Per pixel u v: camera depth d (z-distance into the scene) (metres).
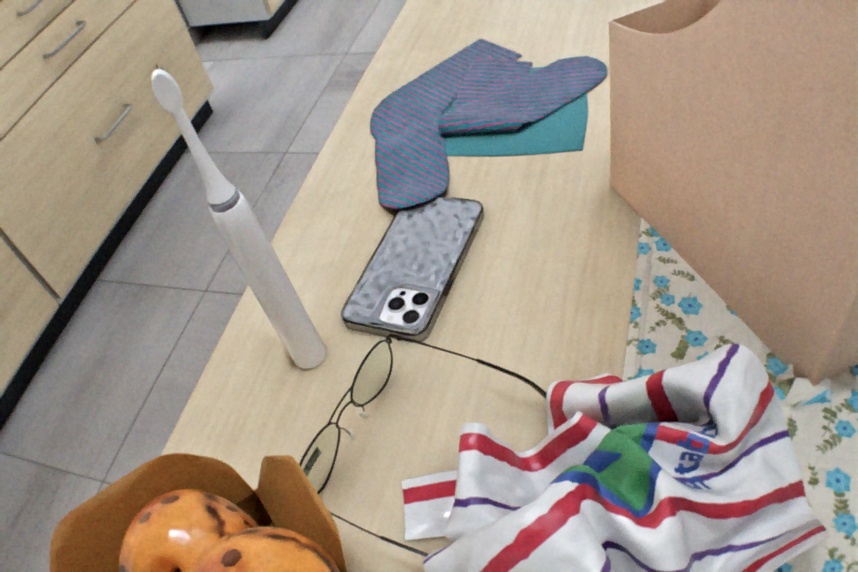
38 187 1.720
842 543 0.377
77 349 1.863
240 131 2.387
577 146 0.640
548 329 0.516
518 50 0.762
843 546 0.376
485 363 0.464
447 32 0.815
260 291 0.461
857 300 0.368
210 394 0.535
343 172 0.678
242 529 0.345
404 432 0.483
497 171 0.638
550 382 0.487
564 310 0.524
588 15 0.787
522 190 0.616
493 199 0.615
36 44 1.648
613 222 0.572
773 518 0.391
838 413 0.429
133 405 1.700
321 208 0.650
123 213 2.068
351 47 2.616
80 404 1.734
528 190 0.614
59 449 1.653
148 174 2.131
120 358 1.810
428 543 0.429
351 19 2.768
